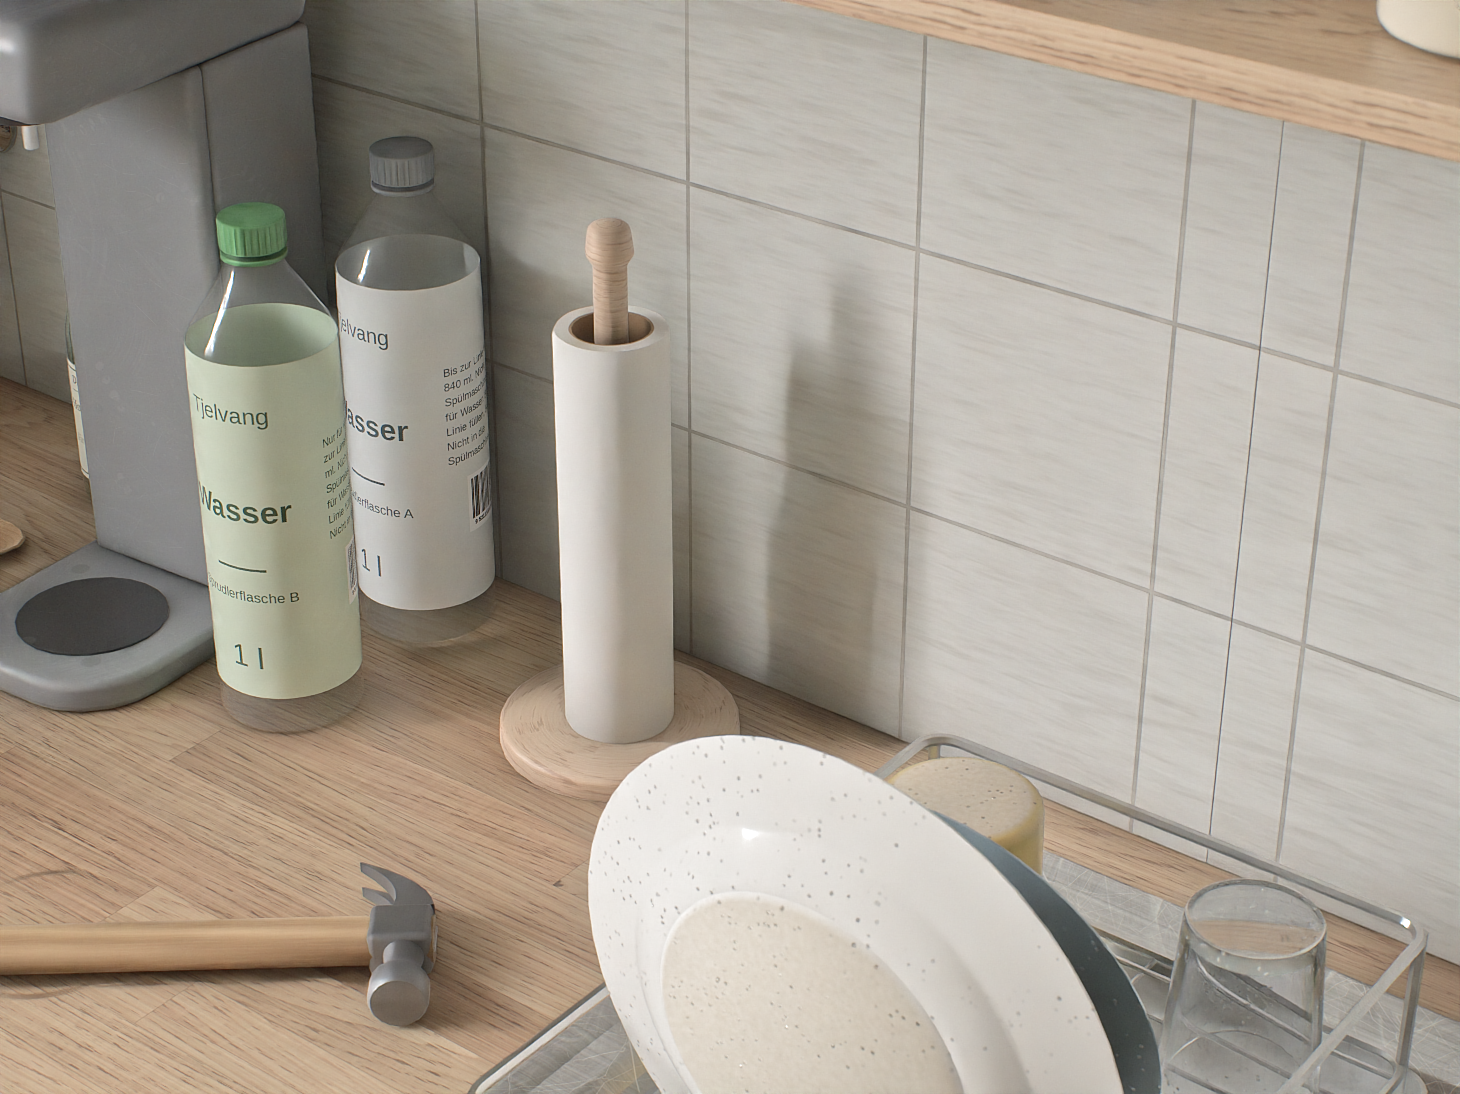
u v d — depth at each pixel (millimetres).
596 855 1137
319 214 1624
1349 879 1404
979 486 1453
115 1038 1333
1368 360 1278
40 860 1460
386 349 1556
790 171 1448
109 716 1584
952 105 1367
